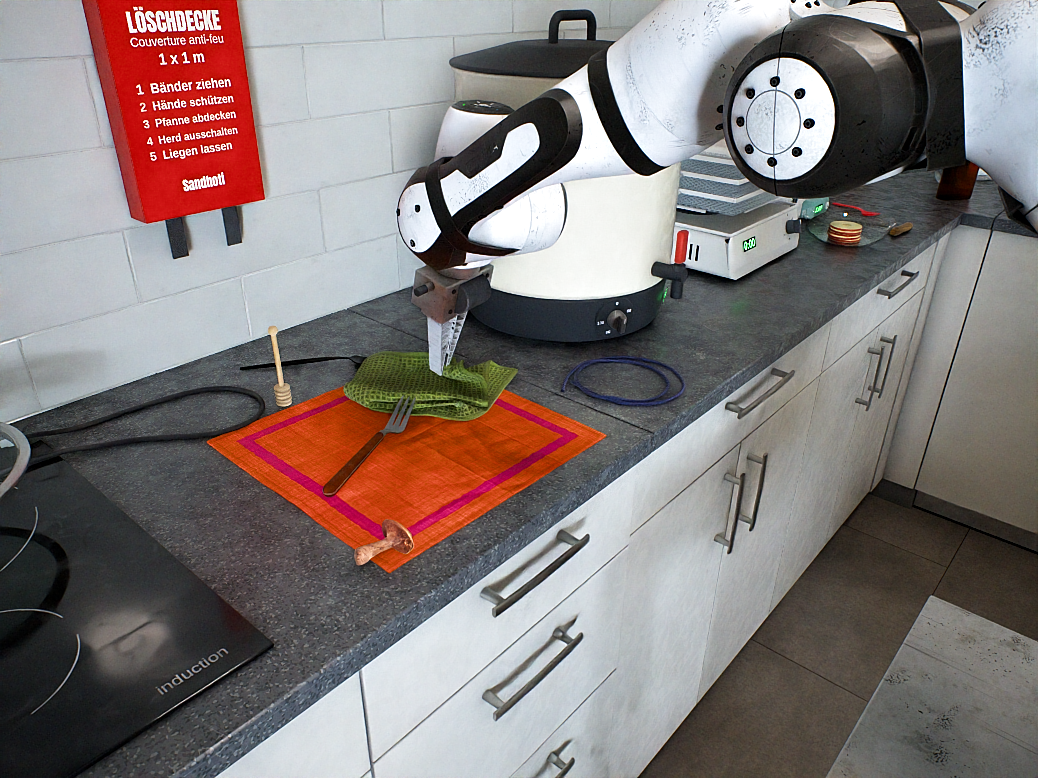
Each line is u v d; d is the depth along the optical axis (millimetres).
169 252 1046
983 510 2151
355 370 1102
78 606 676
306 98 1129
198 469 876
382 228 1314
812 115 425
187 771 546
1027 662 686
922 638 710
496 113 800
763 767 1566
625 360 1130
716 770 1559
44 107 882
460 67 1052
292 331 1222
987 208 1951
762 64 442
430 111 1313
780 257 1581
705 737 1627
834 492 1913
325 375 1087
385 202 1301
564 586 946
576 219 1064
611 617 1087
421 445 921
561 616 966
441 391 996
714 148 1360
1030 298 1896
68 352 987
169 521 791
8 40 837
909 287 1831
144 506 813
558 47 1042
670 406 1018
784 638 1876
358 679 694
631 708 1282
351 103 1189
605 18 1586
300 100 1123
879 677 1774
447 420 977
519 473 874
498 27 1371
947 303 2026
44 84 875
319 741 680
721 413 1171
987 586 2047
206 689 602
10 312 922
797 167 446
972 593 2023
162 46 913
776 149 446
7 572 713
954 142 417
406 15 1215
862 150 427
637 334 1226
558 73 972
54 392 989
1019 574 2091
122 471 870
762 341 1207
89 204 950
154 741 563
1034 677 671
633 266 1123
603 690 1152
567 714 1078
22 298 927
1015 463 2052
